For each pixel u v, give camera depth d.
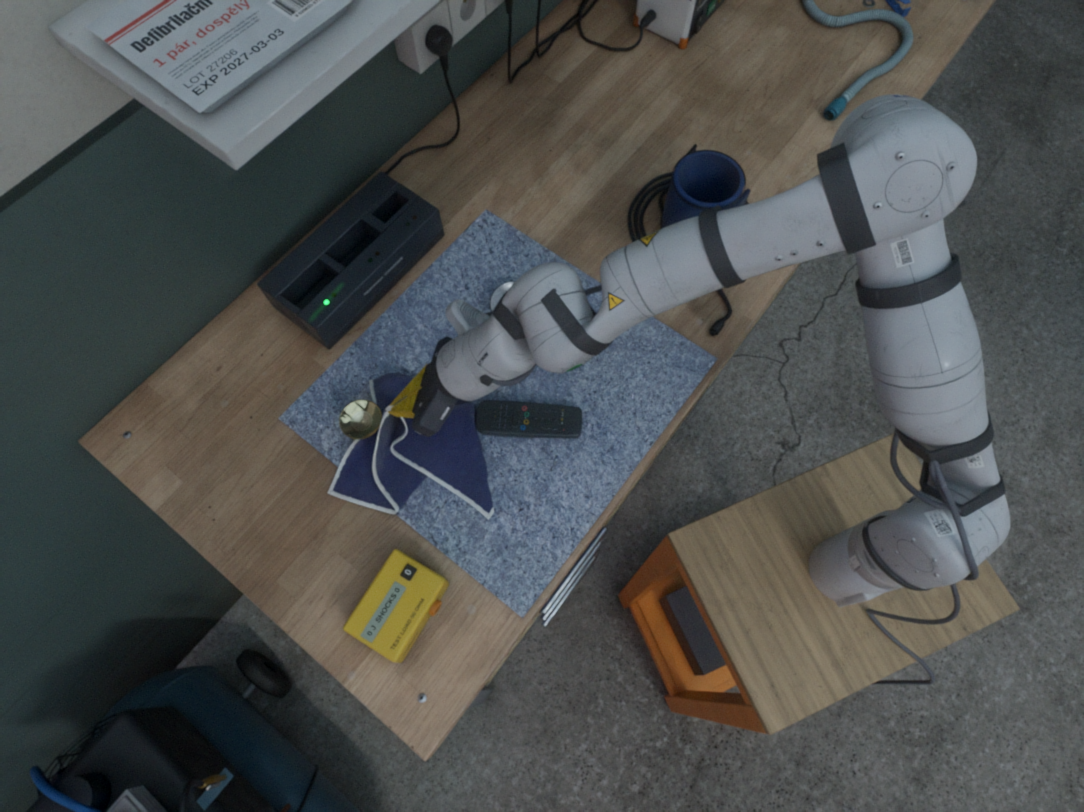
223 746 1.323
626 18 1.365
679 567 1.050
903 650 0.965
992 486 0.696
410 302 1.106
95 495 1.118
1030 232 2.224
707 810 1.591
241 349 1.077
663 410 1.032
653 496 1.883
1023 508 1.868
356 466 0.995
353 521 0.969
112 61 0.660
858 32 1.348
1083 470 1.910
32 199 0.763
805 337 2.076
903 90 1.288
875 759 1.632
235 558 0.950
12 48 0.666
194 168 0.909
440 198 1.192
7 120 0.698
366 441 0.992
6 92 0.683
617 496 0.983
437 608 0.902
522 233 1.159
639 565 1.809
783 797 1.601
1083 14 2.613
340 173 1.146
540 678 1.702
